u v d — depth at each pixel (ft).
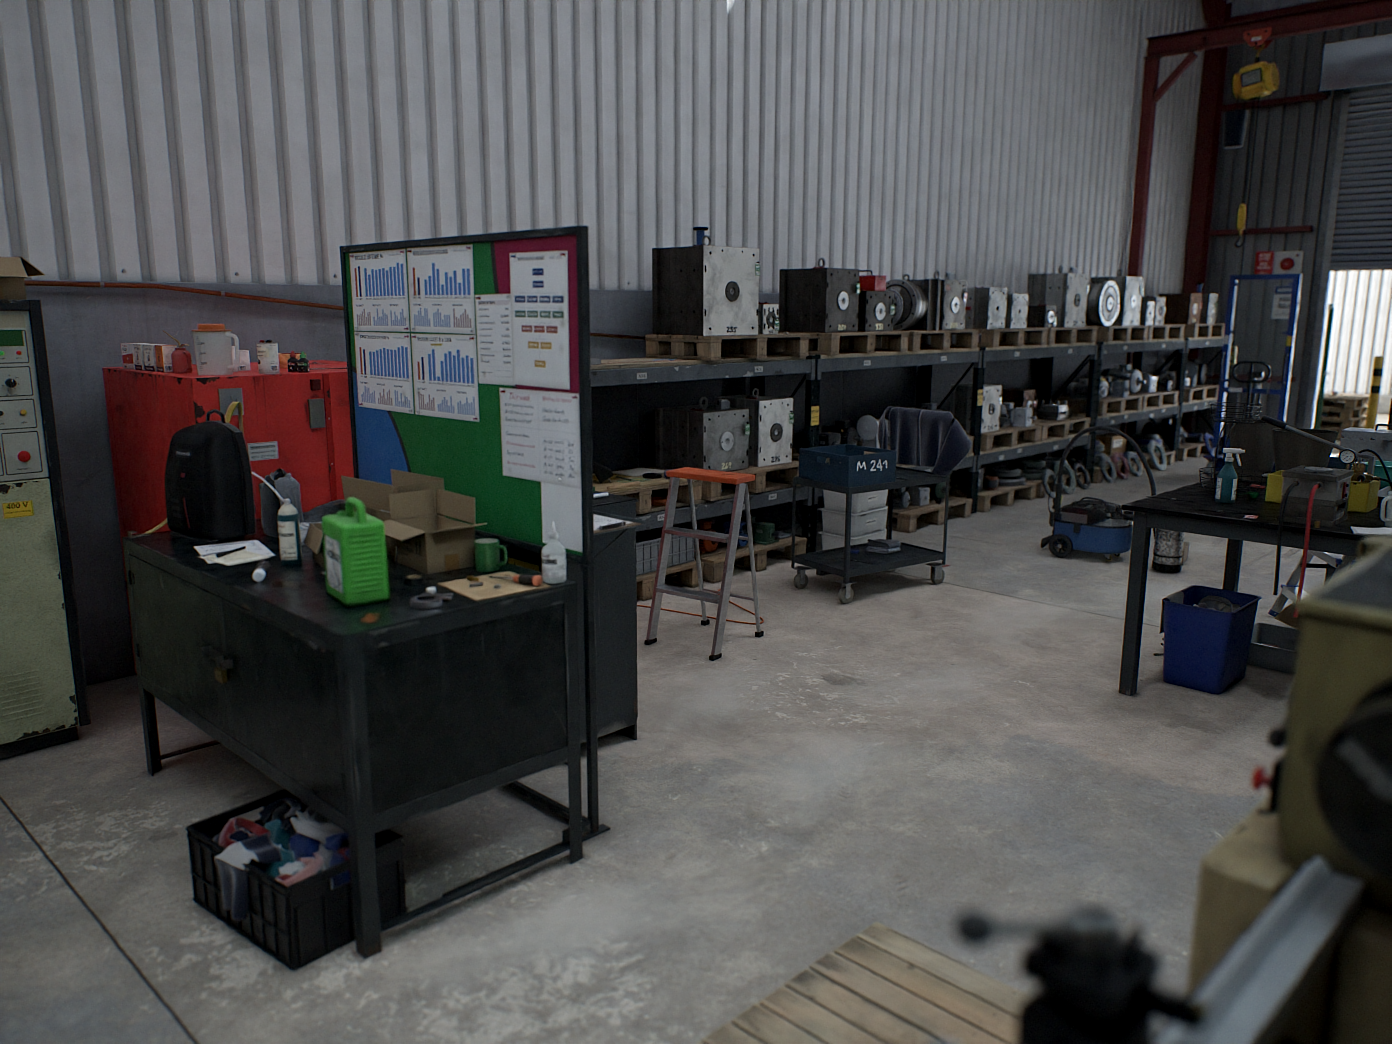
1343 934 5.044
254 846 9.800
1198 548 25.654
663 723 14.783
